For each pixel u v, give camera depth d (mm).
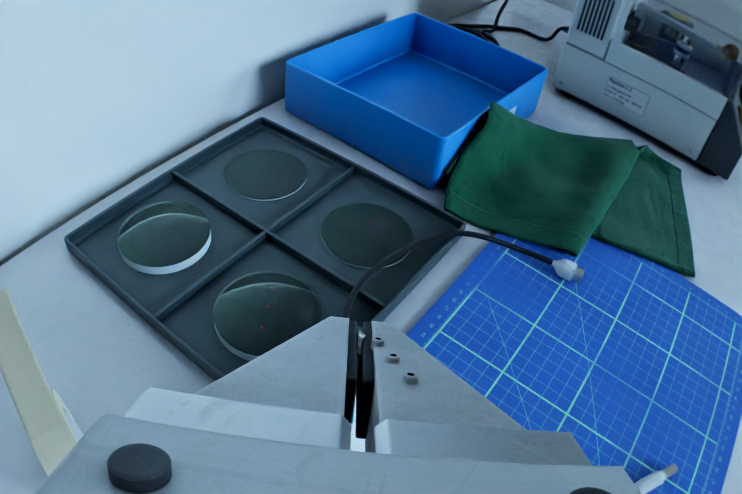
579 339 362
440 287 389
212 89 481
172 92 444
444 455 65
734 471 296
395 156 464
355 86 566
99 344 334
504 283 392
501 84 585
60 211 412
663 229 452
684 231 453
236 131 479
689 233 452
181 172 447
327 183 451
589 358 351
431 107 549
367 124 465
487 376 338
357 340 119
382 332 119
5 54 300
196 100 472
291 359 98
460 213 436
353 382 97
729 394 335
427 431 71
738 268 433
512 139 469
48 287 361
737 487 287
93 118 392
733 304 400
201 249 381
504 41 707
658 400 330
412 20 609
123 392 313
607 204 439
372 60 595
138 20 373
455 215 439
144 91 419
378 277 385
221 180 445
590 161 482
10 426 288
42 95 343
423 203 433
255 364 94
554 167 477
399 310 372
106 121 404
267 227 411
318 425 70
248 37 478
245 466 51
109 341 336
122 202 409
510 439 70
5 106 322
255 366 93
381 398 86
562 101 602
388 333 119
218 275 376
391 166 474
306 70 480
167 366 328
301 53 552
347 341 111
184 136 486
